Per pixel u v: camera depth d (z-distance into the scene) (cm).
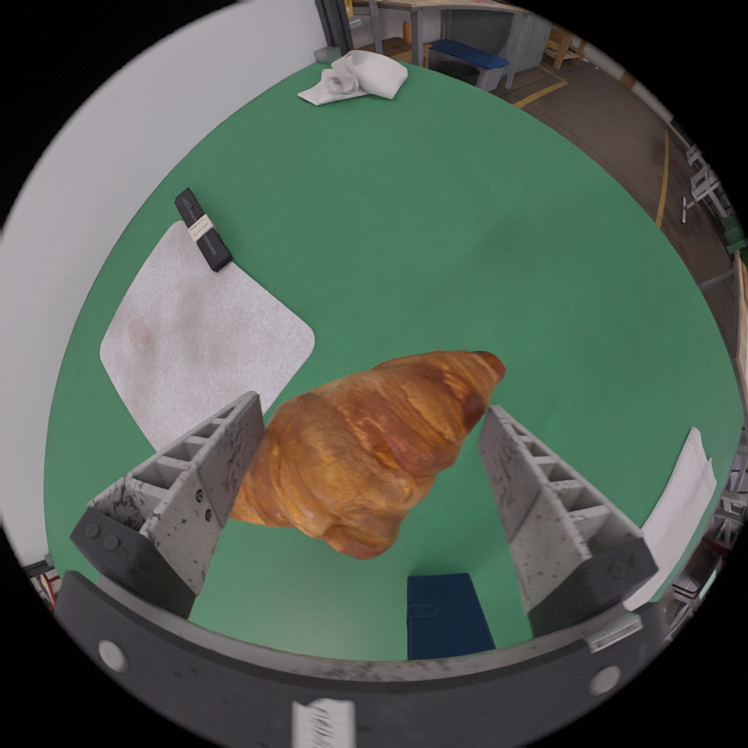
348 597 29.7
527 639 27.1
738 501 45.1
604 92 106.5
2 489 17.3
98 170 20.9
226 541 31.3
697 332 26.4
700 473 24.6
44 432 35.5
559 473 7.2
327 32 25.9
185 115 27.1
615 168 106.6
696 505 24.0
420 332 30.4
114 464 33.4
